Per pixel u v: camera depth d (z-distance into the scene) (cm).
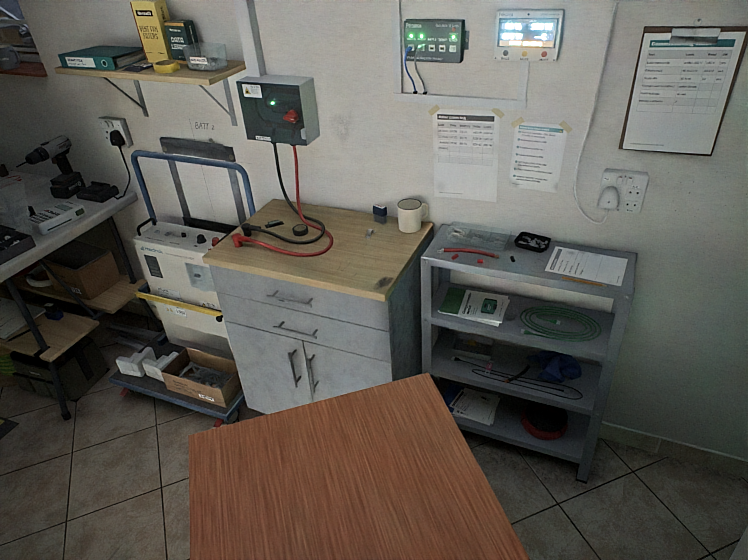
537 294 192.7
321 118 189.1
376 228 191.1
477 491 88.6
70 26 211.3
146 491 208.6
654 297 176.2
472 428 209.0
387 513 86.4
